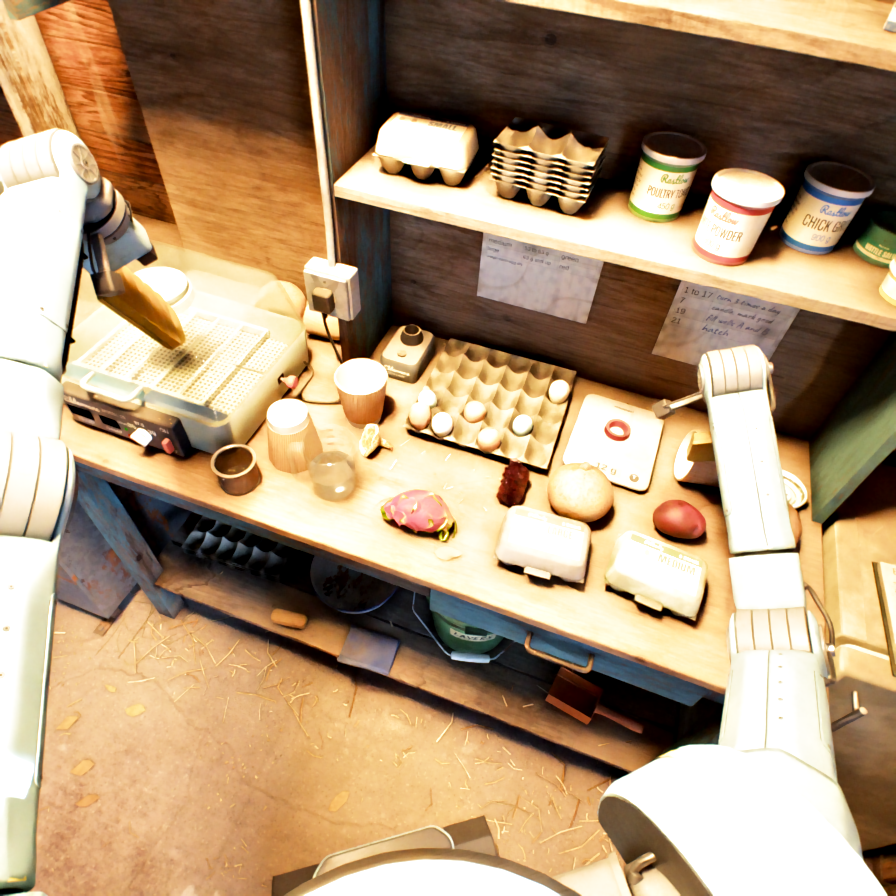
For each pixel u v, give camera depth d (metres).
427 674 1.543
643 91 0.912
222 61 1.107
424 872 0.310
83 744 1.592
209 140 1.239
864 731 1.059
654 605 0.958
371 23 0.926
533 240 0.912
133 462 1.132
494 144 1.045
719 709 1.132
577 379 1.341
